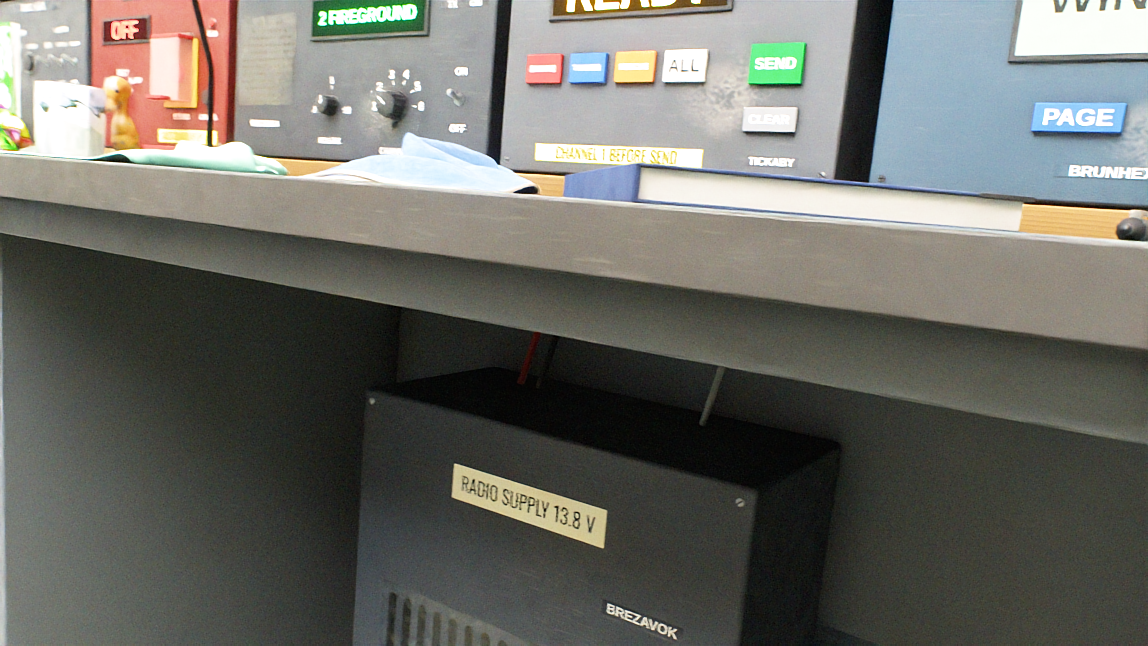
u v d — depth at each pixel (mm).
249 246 582
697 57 838
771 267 336
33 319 913
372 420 1049
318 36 1138
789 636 925
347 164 730
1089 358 313
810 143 788
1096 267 276
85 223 699
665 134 869
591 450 872
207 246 609
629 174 438
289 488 1229
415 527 1022
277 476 1208
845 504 982
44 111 1140
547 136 950
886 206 449
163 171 562
